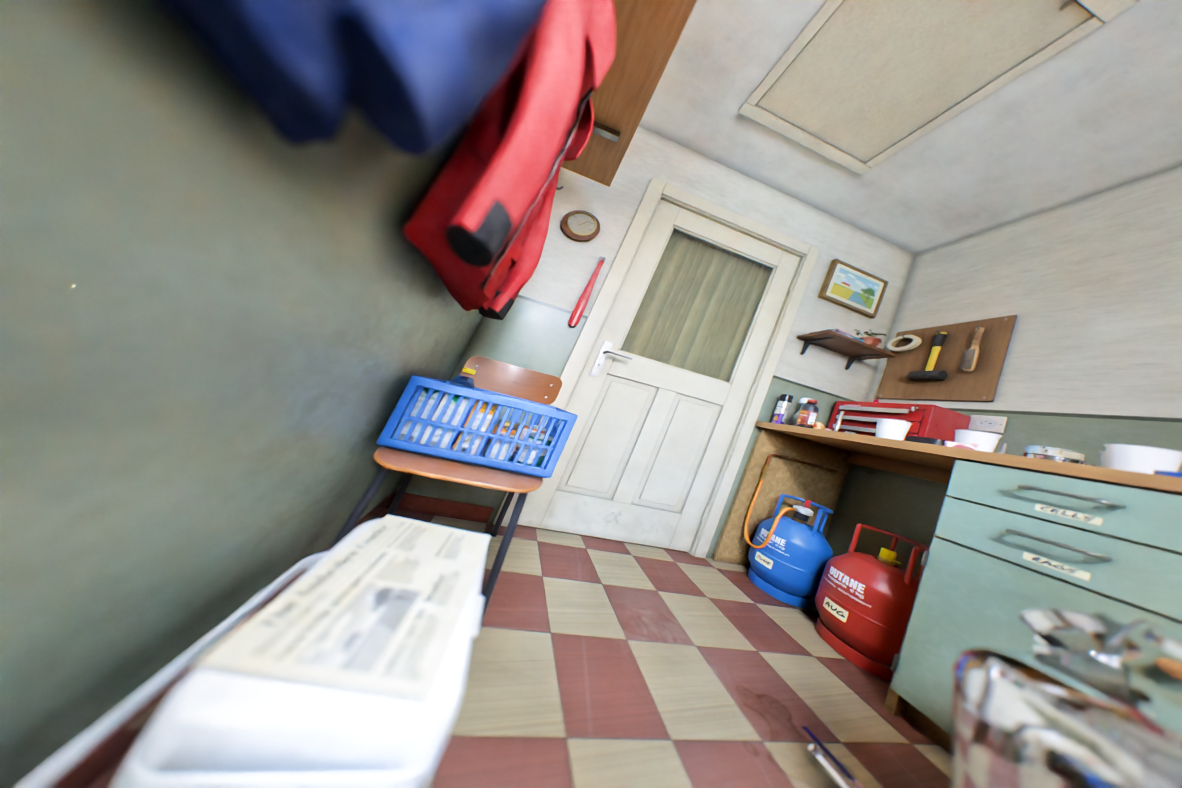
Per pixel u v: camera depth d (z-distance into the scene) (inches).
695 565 46.32
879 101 38.55
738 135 47.35
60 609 8.36
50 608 8.11
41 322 5.77
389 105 7.24
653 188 49.57
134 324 7.09
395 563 15.89
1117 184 41.17
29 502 6.76
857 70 36.12
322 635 11.02
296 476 16.53
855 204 54.29
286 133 7.53
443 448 24.85
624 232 48.78
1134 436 32.67
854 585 33.80
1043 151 39.57
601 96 29.60
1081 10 28.05
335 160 10.10
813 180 51.71
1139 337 34.99
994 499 25.81
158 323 7.52
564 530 45.91
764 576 43.84
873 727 24.48
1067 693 11.38
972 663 13.55
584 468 47.07
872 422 49.01
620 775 16.89
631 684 22.83
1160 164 37.89
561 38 12.83
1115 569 20.01
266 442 13.09
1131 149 37.15
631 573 39.12
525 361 44.83
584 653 24.60
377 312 16.76
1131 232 38.75
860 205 54.24
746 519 50.09
